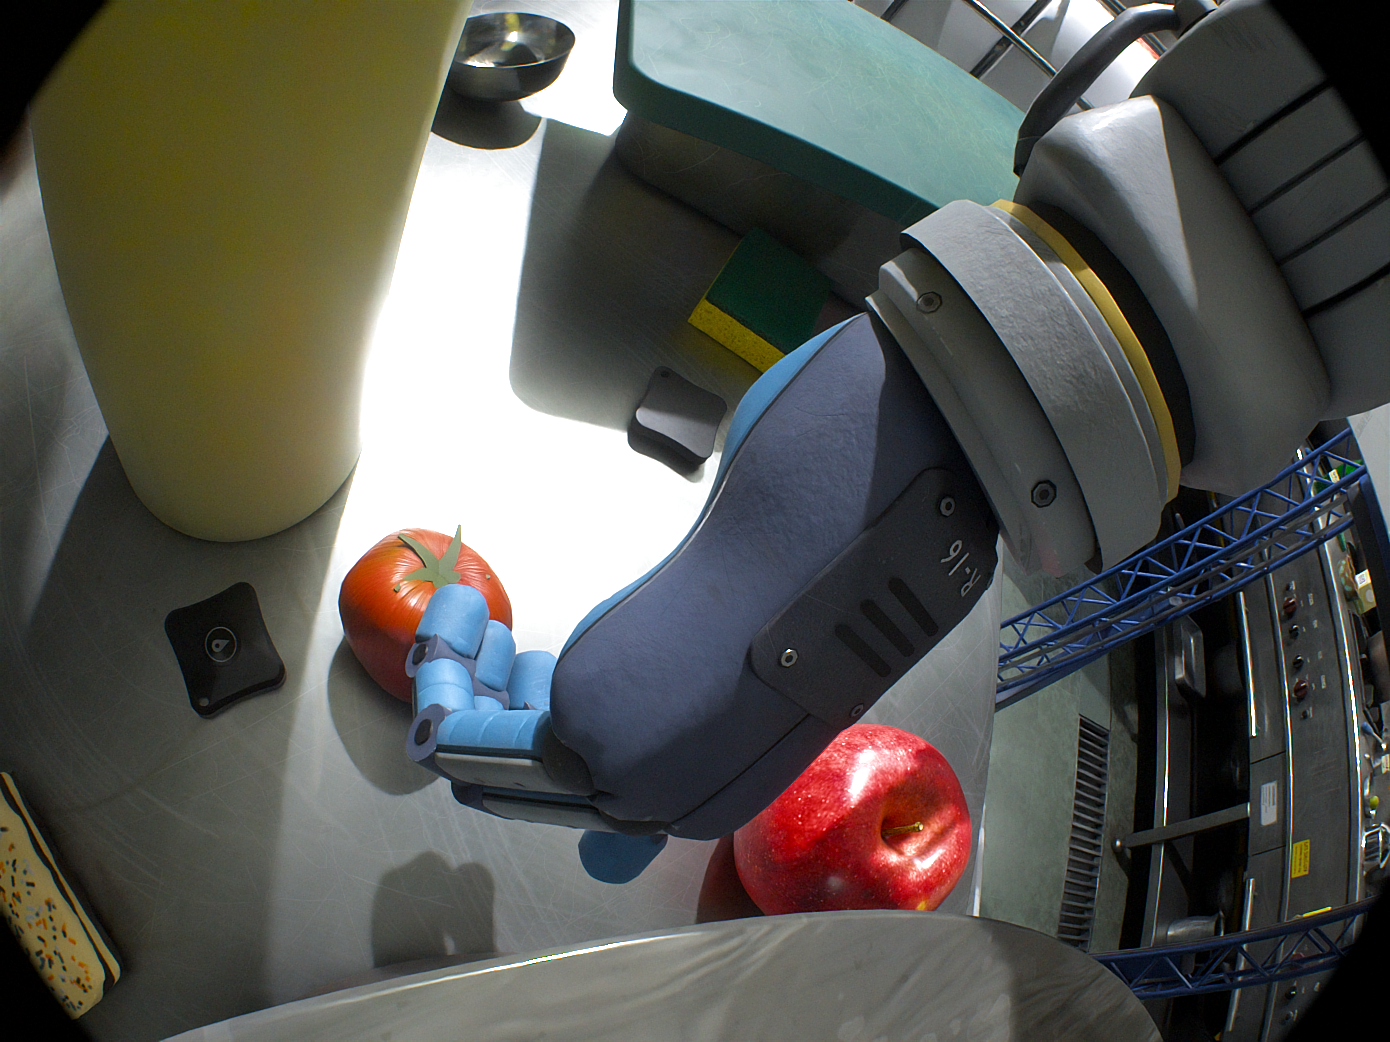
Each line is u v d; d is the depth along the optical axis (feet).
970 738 1.094
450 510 0.865
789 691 0.343
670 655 0.330
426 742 0.418
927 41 3.753
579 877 0.748
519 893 0.710
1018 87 3.588
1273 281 0.257
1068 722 5.498
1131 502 0.278
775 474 0.326
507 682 0.552
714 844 0.836
